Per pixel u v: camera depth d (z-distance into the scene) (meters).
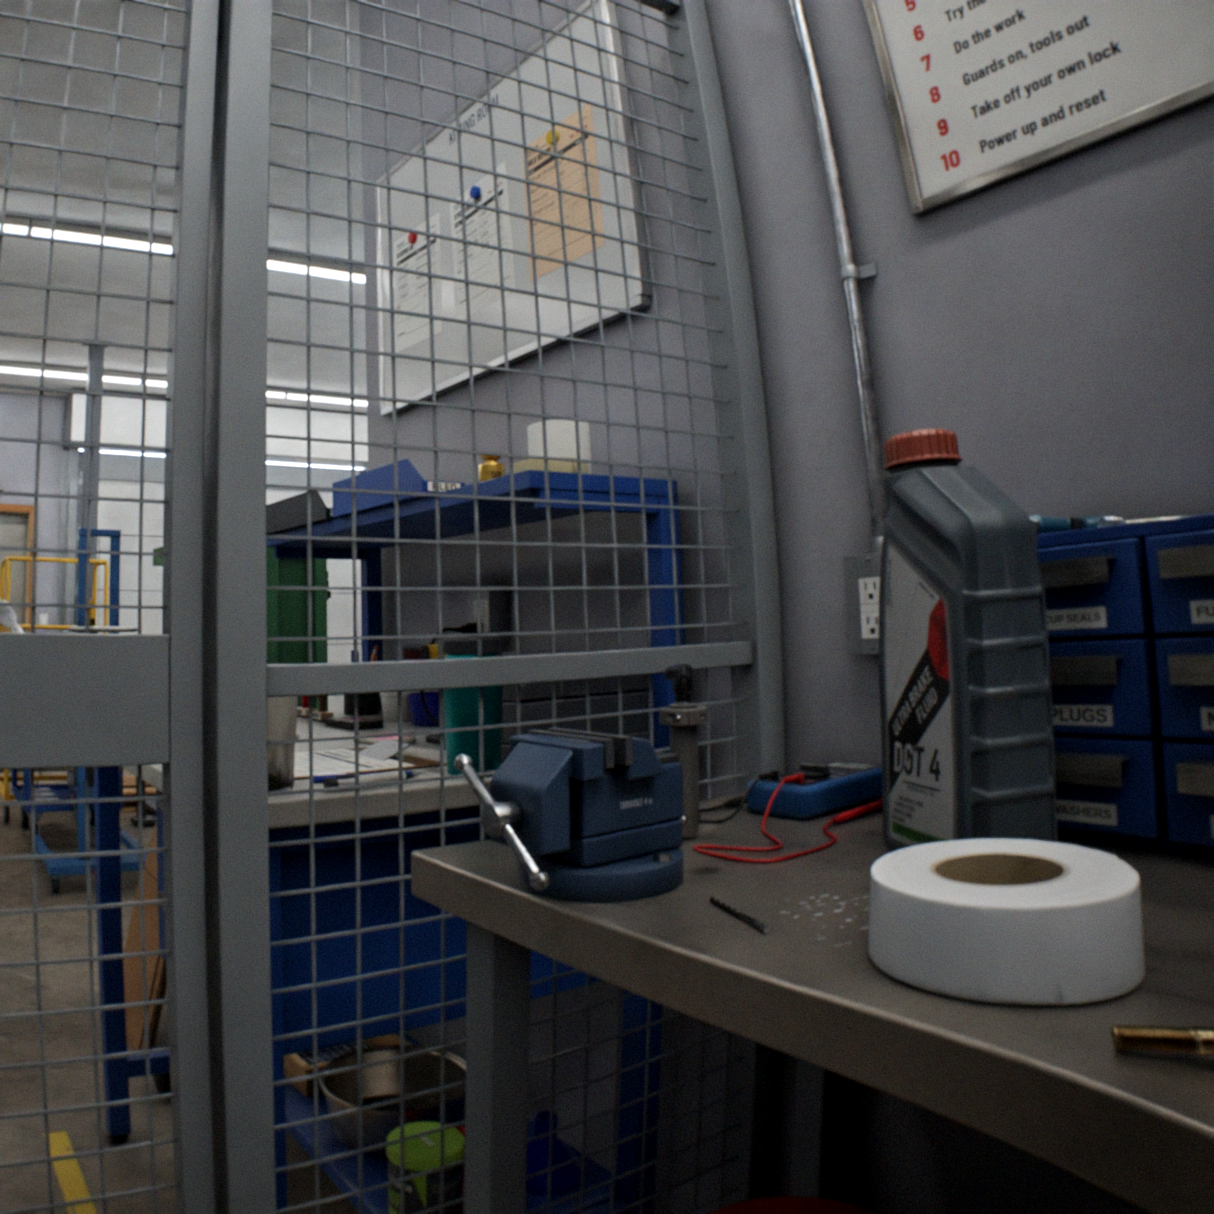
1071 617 0.678
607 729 1.306
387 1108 1.556
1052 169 0.877
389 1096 1.605
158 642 0.862
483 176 1.938
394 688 0.948
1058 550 0.695
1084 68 0.832
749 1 1.298
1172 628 0.600
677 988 0.547
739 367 1.239
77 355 6.803
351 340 1.011
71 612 7.691
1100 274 0.829
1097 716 0.647
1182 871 0.552
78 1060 0.768
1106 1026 0.360
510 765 0.740
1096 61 0.820
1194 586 0.588
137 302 5.710
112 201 0.927
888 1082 0.401
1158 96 0.764
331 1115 0.848
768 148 1.270
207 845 0.863
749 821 0.900
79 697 0.822
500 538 1.840
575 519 1.636
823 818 0.876
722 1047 1.192
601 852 0.698
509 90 1.863
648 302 1.488
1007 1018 0.382
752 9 1.293
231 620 0.877
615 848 0.704
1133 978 0.390
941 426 1.008
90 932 0.801
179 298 0.928
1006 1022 0.378
